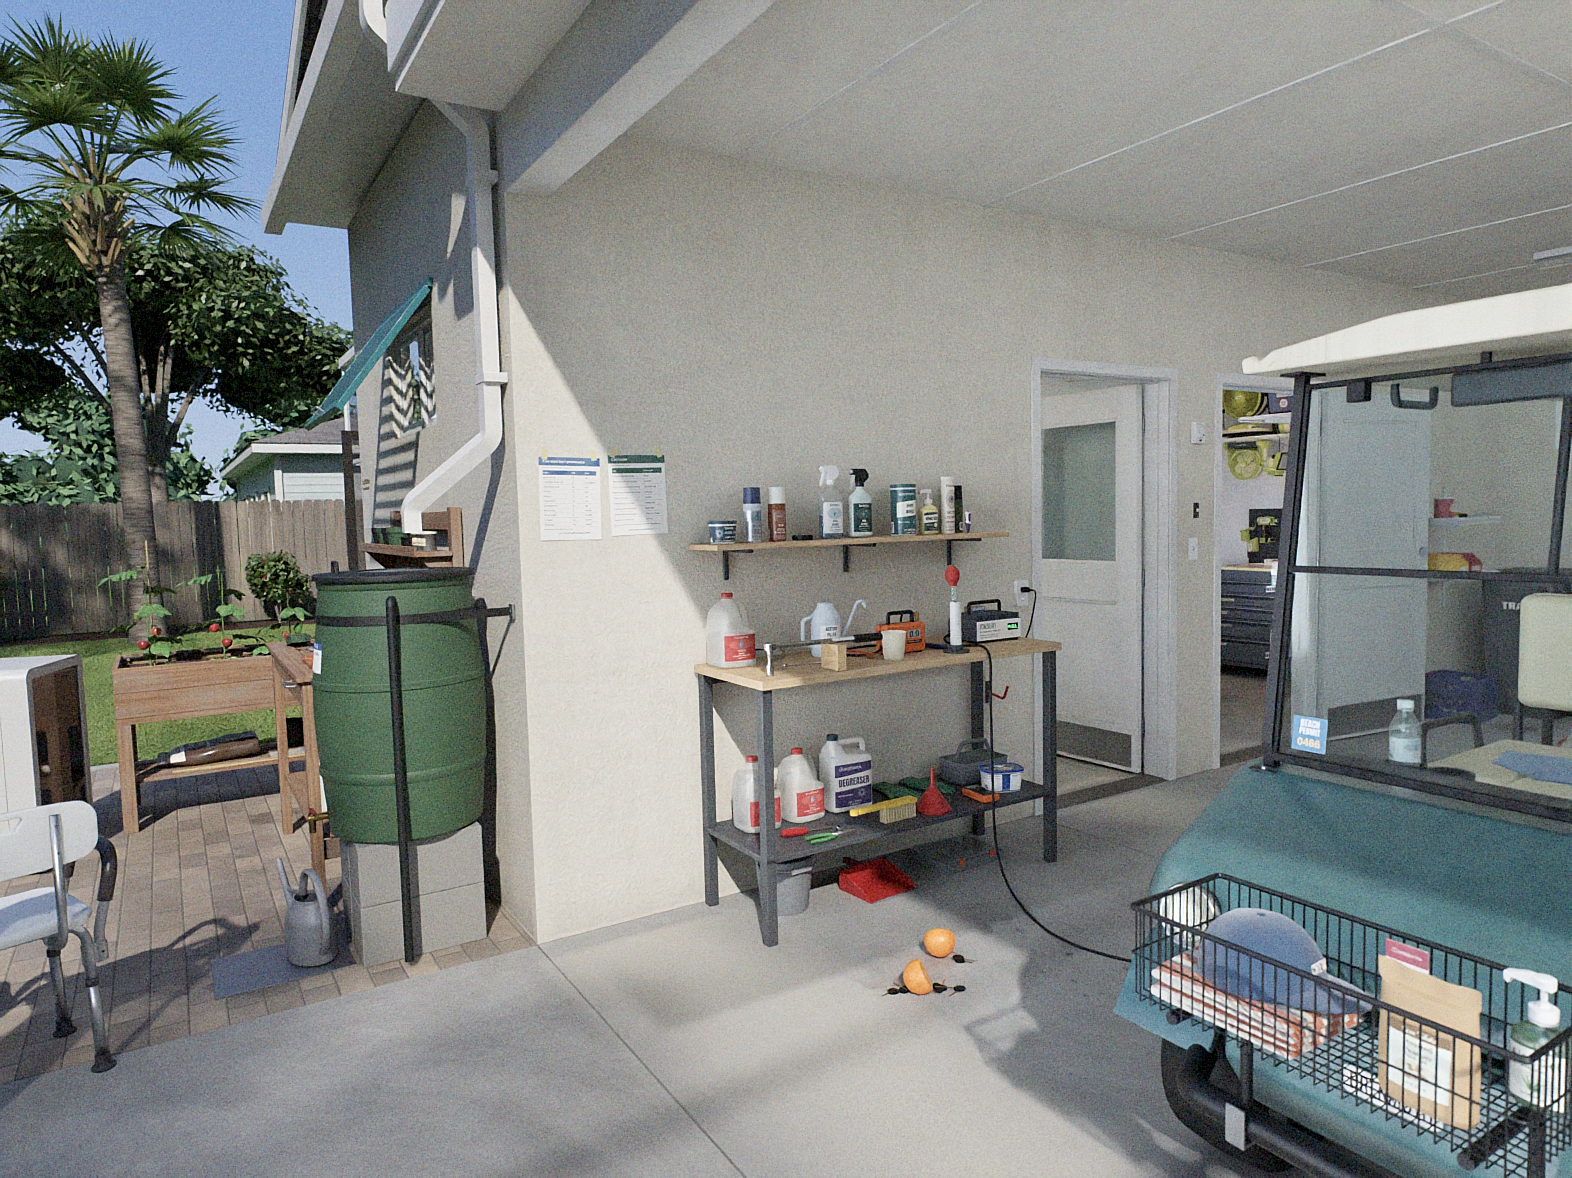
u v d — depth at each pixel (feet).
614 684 11.345
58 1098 8.262
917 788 13.212
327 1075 8.503
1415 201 14.337
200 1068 8.663
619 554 11.300
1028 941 10.759
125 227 39.159
